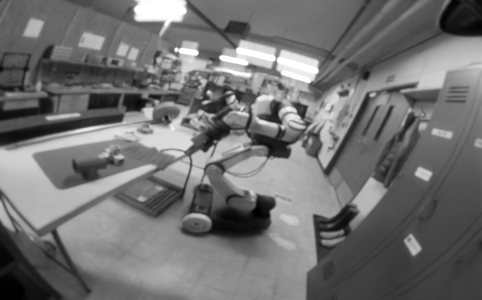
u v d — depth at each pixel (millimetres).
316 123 6762
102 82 2734
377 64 3176
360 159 2767
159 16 4480
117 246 989
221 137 841
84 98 1958
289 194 2561
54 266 608
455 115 597
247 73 9934
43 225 311
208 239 1365
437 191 582
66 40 1620
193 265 1070
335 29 3027
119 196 1418
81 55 2031
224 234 1476
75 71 2034
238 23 3500
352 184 2637
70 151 671
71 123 821
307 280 1135
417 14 1386
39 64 1468
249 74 9344
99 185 565
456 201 459
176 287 854
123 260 904
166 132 1344
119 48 2628
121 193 1509
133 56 3061
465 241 331
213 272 1058
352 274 776
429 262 418
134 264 910
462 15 565
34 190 391
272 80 9841
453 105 618
